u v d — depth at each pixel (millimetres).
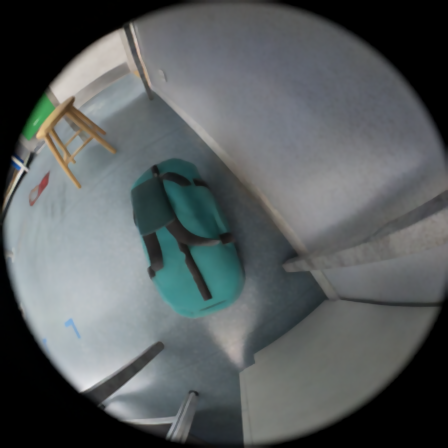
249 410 197
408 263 173
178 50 352
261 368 368
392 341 141
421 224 81
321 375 207
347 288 412
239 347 504
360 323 272
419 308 134
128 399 371
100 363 434
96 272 581
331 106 178
